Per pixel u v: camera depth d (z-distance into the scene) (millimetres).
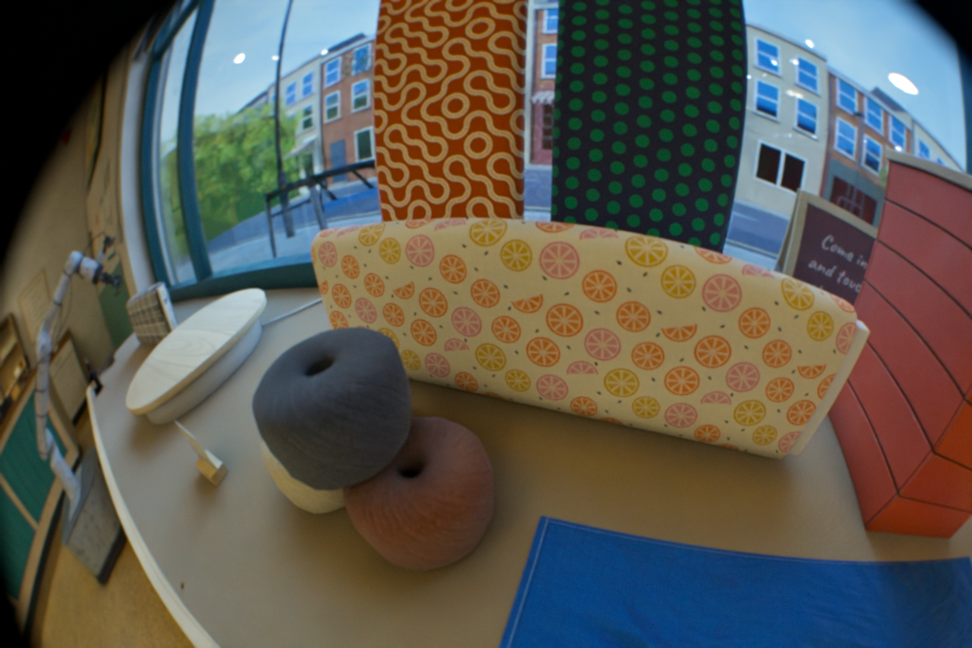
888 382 263
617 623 229
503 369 353
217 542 239
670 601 240
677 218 304
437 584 249
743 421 308
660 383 310
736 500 308
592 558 269
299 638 197
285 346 495
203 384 384
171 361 367
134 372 485
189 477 288
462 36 192
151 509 238
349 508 218
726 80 176
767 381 271
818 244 941
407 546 214
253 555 240
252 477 303
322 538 266
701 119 220
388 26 168
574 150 281
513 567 263
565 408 366
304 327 540
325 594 229
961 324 124
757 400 288
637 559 267
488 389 378
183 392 353
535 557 269
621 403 339
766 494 311
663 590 247
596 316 284
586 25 169
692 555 268
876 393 287
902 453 225
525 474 329
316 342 218
